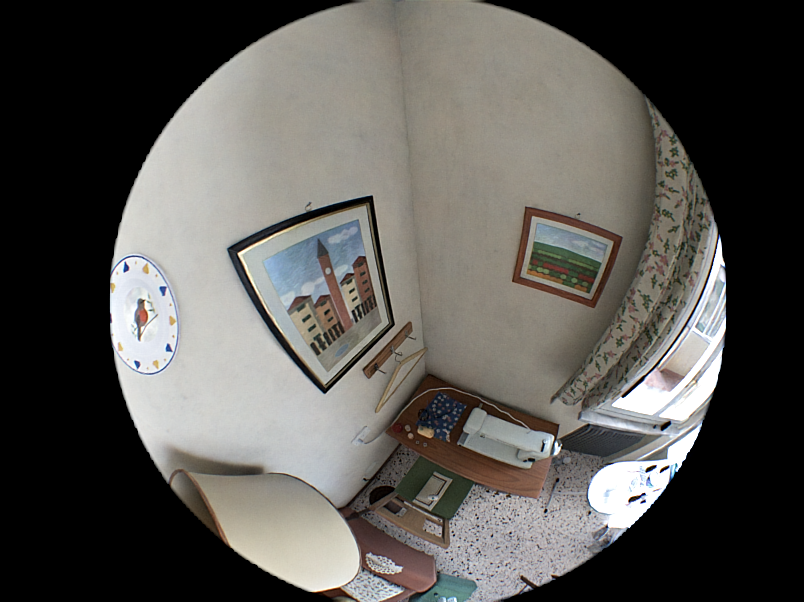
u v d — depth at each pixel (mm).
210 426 148
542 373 649
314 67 100
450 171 443
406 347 852
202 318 159
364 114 277
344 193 350
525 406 832
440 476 783
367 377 628
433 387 1062
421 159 460
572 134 194
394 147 406
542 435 517
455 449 738
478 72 188
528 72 124
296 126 181
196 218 111
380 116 314
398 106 334
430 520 500
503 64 136
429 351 1033
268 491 143
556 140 232
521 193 375
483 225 491
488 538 489
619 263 286
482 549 399
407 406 964
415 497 679
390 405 894
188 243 111
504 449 650
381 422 862
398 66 228
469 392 1009
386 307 611
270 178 201
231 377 217
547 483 775
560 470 828
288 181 233
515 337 643
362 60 152
